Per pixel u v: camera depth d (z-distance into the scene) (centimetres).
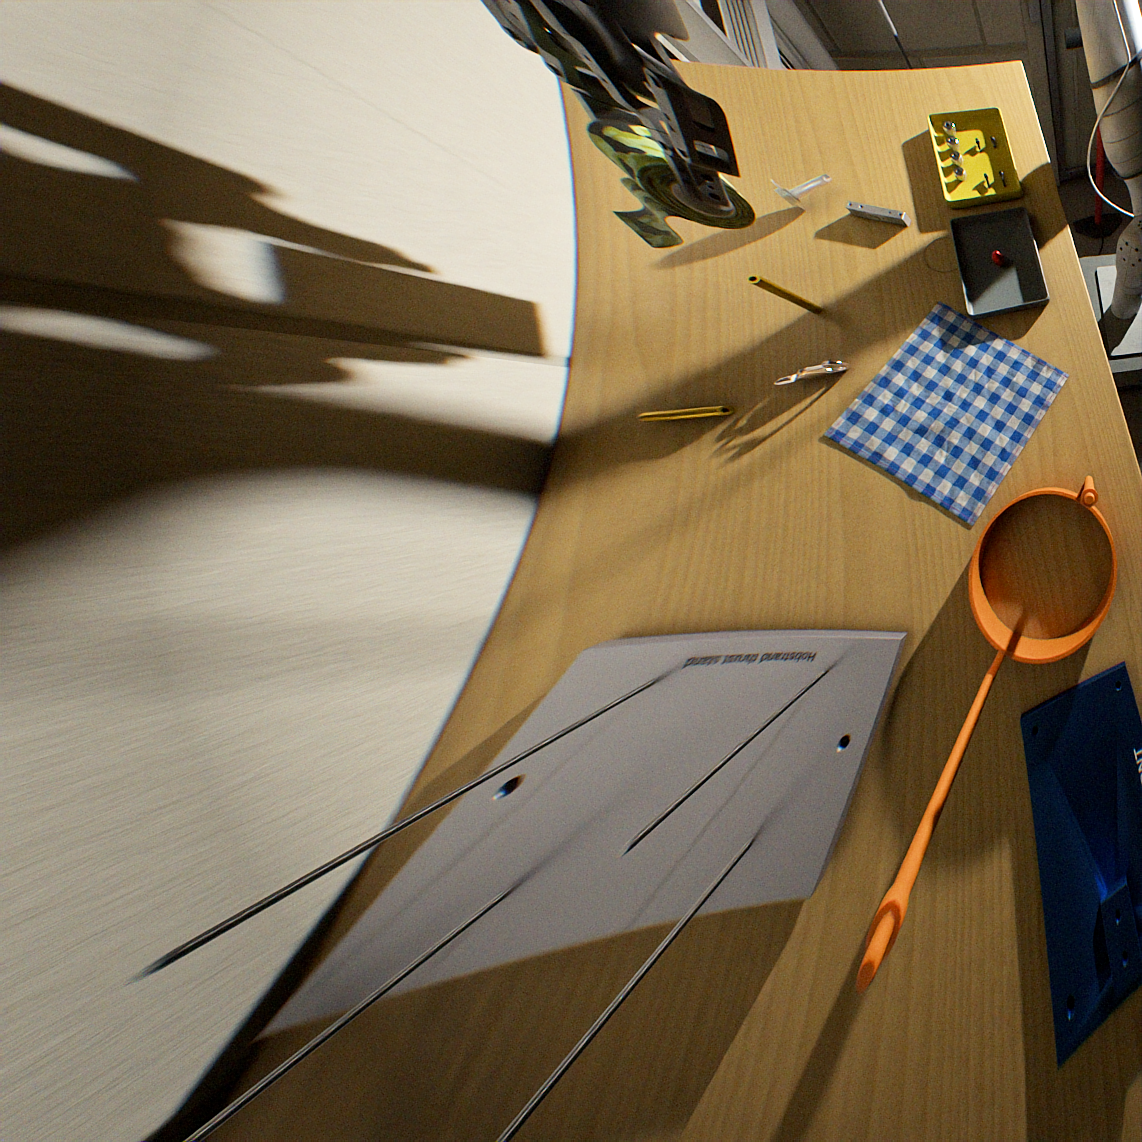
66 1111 23.0
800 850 24.5
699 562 29.5
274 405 26.2
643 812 25.2
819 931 24.8
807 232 38.8
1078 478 32.1
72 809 22.8
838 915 24.9
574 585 29.2
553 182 37.8
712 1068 24.0
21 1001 22.5
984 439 32.7
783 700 26.2
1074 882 24.8
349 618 26.1
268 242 27.9
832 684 26.4
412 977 24.3
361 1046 24.8
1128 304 77.9
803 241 38.4
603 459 31.6
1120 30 33.8
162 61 28.6
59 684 22.8
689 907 24.2
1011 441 32.8
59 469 23.5
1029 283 37.8
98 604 23.3
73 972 22.9
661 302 35.7
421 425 28.6
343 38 33.3
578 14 24.1
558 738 23.7
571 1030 24.5
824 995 24.3
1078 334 36.5
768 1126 23.6
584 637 28.4
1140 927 24.5
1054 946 24.2
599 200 38.4
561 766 25.8
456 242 32.3
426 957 23.2
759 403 33.2
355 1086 24.6
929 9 83.8
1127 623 28.9
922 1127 23.6
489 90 37.5
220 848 24.2
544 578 29.4
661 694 26.5
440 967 24.3
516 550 29.8
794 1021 24.2
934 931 24.7
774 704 26.2
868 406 33.3
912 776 26.2
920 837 16.9
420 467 28.2
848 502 30.9
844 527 30.3
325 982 24.4
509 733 27.2
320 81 31.7
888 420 32.9
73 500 23.5
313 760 25.4
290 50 31.5
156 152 27.2
